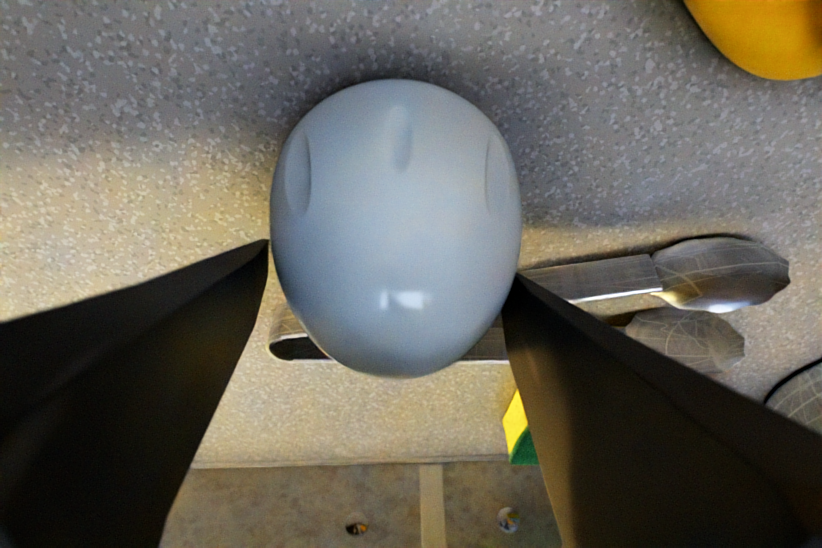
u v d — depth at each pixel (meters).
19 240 0.165
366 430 0.262
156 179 0.149
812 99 0.133
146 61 0.124
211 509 0.272
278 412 0.248
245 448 0.275
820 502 0.052
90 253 0.170
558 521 0.094
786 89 0.131
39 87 0.128
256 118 0.135
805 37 0.094
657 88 0.131
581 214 0.161
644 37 0.121
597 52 0.124
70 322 0.062
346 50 0.123
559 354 0.096
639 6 0.116
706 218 0.163
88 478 0.057
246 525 0.266
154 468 0.075
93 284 0.181
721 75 0.128
